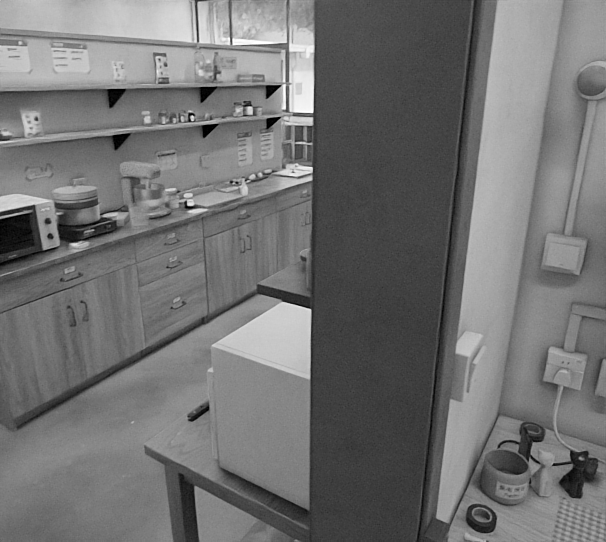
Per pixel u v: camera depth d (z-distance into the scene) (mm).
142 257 3214
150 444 1420
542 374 1378
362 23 654
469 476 1227
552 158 1214
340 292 794
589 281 1249
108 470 2448
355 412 848
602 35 1094
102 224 3069
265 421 1180
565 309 1298
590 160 1174
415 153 667
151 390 3073
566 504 1161
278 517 1201
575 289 1272
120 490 2330
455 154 641
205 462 1355
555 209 1242
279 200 4390
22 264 2601
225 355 1186
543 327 1340
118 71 3349
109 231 3155
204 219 3634
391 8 630
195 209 3674
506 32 741
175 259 3463
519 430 1394
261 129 4940
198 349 3535
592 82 1019
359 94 684
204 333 3755
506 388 1443
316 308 828
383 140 685
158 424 2773
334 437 889
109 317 3083
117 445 2614
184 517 1477
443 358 740
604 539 1073
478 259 865
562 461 1292
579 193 1205
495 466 1232
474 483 1221
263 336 1245
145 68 3668
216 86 4070
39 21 9199
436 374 754
